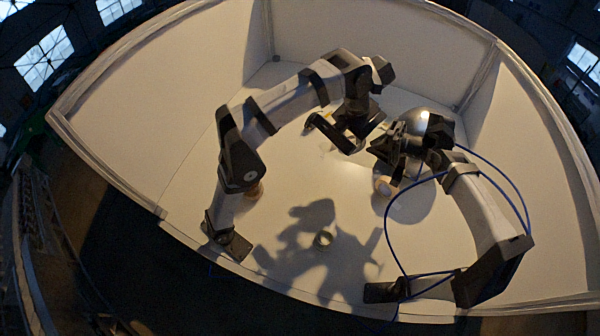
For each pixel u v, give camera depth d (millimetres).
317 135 823
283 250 578
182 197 664
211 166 739
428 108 580
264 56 1114
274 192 684
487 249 174
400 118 619
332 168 738
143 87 451
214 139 813
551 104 225
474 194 236
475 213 226
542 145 292
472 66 700
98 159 330
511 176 449
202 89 731
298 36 994
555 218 192
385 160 495
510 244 140
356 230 612
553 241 175
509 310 215
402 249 570
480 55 625
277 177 716
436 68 831
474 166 273
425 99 995
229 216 453
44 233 597
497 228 171
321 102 310
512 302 232
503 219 181
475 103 783
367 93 358
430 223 612
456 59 727
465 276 192
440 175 315
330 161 754
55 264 509
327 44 983
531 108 346
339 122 455
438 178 336
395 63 924
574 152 138
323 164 747
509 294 262
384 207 653
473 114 799
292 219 633
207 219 471
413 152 418
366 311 470
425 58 818
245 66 969
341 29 879
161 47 451
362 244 586
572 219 127
